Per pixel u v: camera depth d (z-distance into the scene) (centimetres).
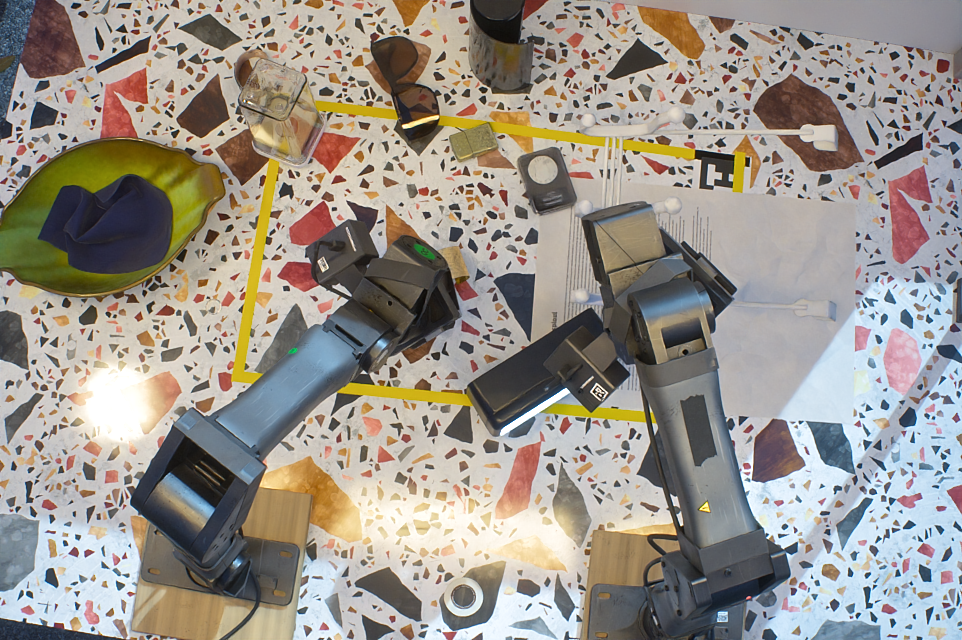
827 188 153.8
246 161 152.9
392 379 147.3
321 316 148.8
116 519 142.9
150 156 145.9
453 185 152.7
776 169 154.2
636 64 156.9
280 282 149.6
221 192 143.2
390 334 119.1
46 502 143.1
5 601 140.4
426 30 157.3
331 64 156.0
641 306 95.6
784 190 153.6
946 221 153.2
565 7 158.4
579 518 144.2
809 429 147.0
